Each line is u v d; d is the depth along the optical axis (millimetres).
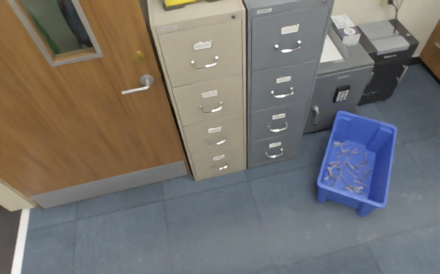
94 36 1242
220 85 1549
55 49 1795
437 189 2141
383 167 2055
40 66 1286
